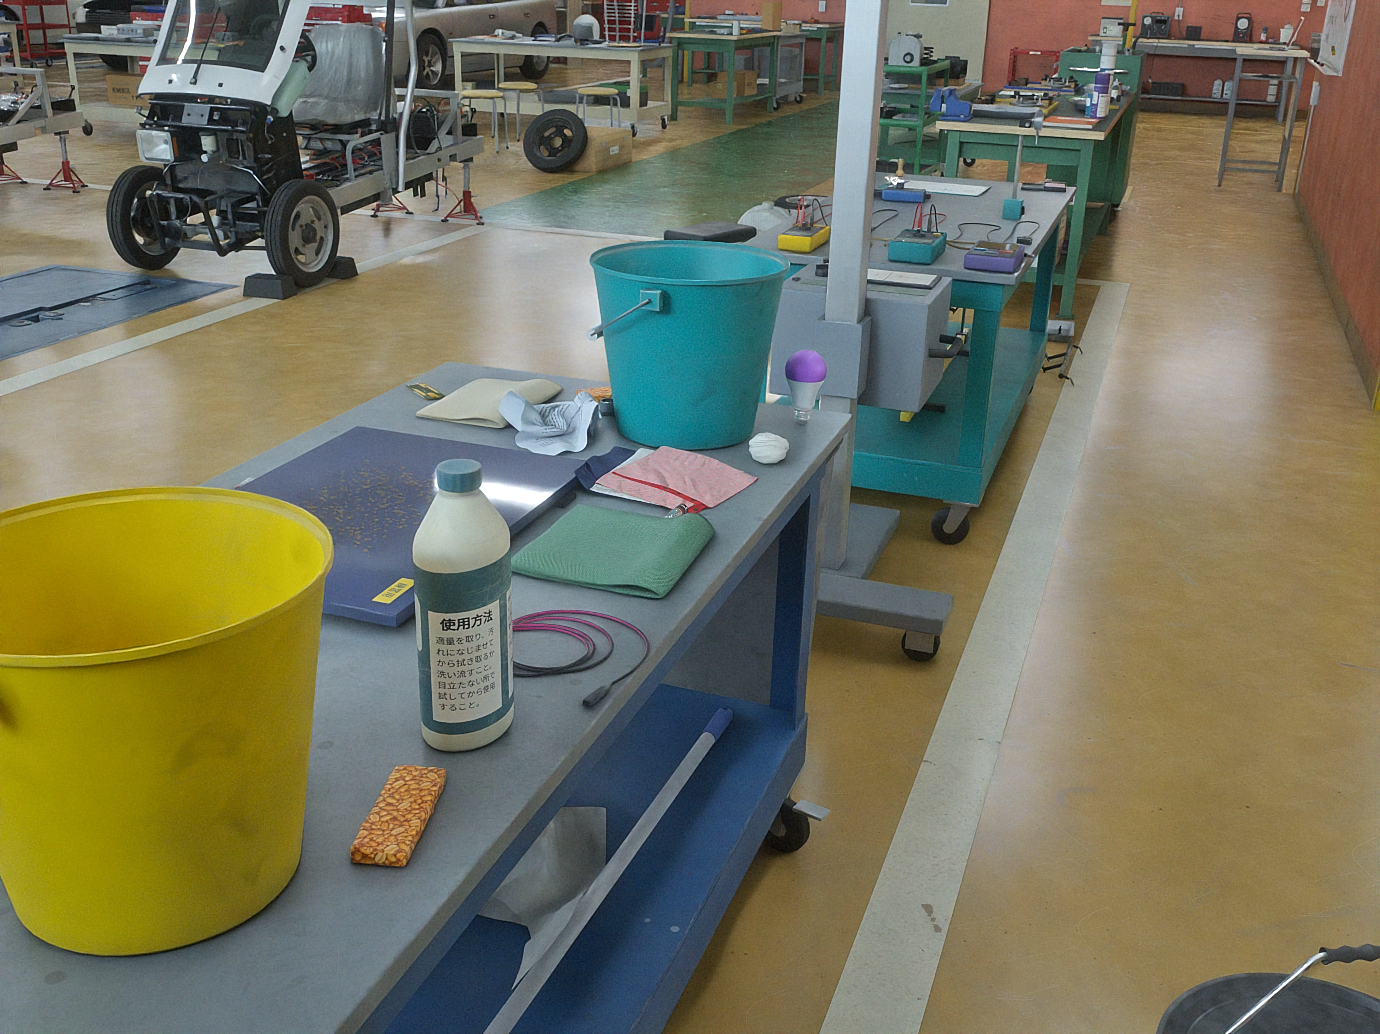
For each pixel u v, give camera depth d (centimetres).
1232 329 590.9
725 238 550.2
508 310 583.6
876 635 308.1
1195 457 430.0
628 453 187.6
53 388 462.1
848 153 275.6
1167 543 363.5
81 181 849.5
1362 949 124.3
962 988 201.5
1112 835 238.7
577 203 847.4
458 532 111.0
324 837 105.6
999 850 233.7
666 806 196.8
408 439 186.6
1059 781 254.3
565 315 578.3
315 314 567.5
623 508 171.3
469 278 639.9
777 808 216.7
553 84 1667.5
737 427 193.4
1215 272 706.3
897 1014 195.9
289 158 616.4
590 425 196.5
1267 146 1268.0
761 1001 197.8
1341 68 772.2
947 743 265.4
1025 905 220.0
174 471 391.8
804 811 224.9
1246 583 340.8
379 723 121.5
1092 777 255.9
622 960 170.0
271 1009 88.2
